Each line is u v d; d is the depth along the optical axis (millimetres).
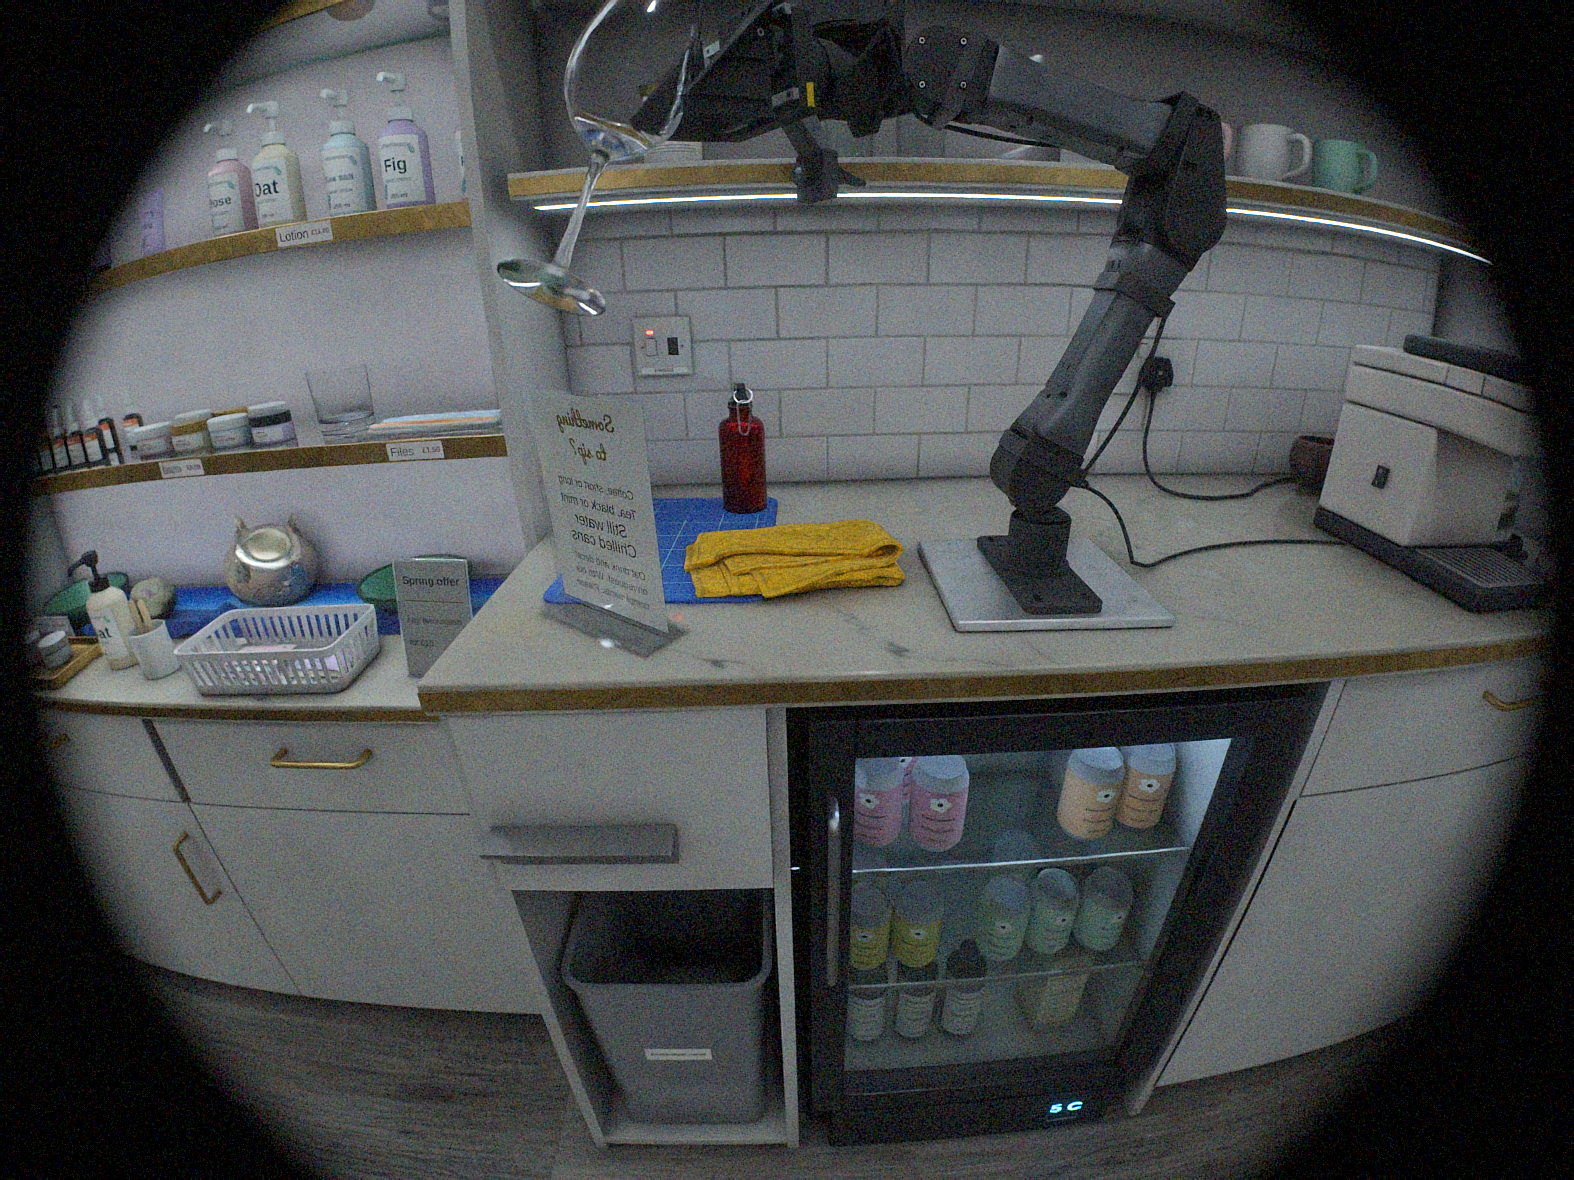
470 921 969
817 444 1071
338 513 1096
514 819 626
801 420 1054
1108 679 569
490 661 590
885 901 859
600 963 922
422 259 937
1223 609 649
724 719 583
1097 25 837
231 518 1093
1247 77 858
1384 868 732
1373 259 953
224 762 839
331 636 950
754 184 726
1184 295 983
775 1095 997
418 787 857
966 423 1062
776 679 562
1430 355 657
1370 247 945
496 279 739
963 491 1028
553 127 883
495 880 683
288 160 751
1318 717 623
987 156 914
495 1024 1136
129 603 807
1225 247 952
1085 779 756
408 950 1001
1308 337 1009
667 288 968
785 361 1016
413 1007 1156
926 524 894
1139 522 886
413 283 950
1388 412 727
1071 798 780
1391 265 956
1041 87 497
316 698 799
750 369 1020
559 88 862
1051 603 622
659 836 617
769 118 465
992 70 500
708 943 1223
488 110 696
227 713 789
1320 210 735
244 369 989
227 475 1060
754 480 923
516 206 793
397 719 795
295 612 884
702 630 635
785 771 628
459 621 818
